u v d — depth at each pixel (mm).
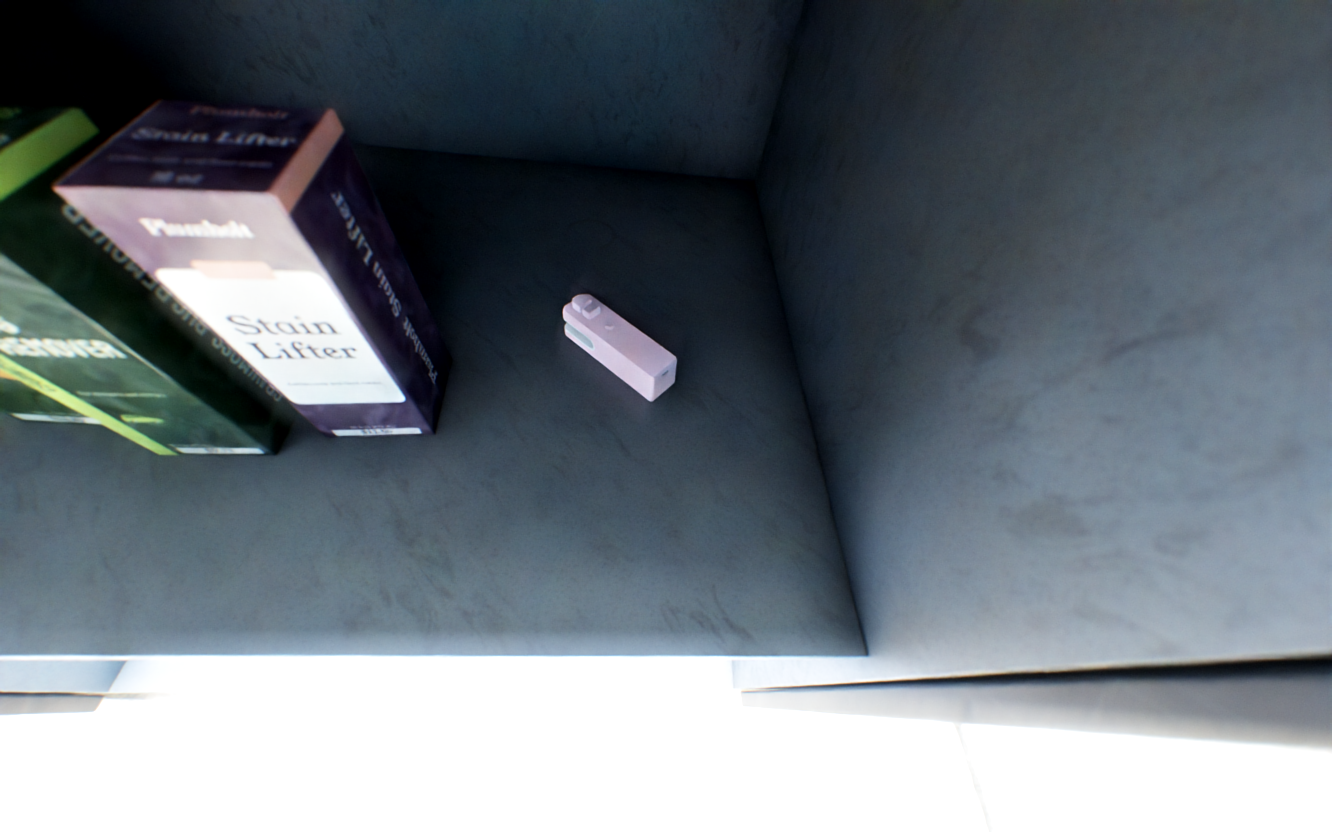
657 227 501
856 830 578
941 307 221
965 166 210
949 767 626
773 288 460
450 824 545
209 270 195
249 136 190
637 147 548
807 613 280
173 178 169
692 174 576
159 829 519
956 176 215
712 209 533
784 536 308
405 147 546
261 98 501
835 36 359
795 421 365
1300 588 101
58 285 185
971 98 208
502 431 333
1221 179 118
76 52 447
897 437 252
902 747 634
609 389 365
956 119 217
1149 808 622
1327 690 103
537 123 524
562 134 535
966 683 208
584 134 535
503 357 374
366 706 603
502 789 568
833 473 326
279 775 555
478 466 315
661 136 537
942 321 220
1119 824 608
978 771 627
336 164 211
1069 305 157
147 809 528
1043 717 170
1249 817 627
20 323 195
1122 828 606
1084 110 155
